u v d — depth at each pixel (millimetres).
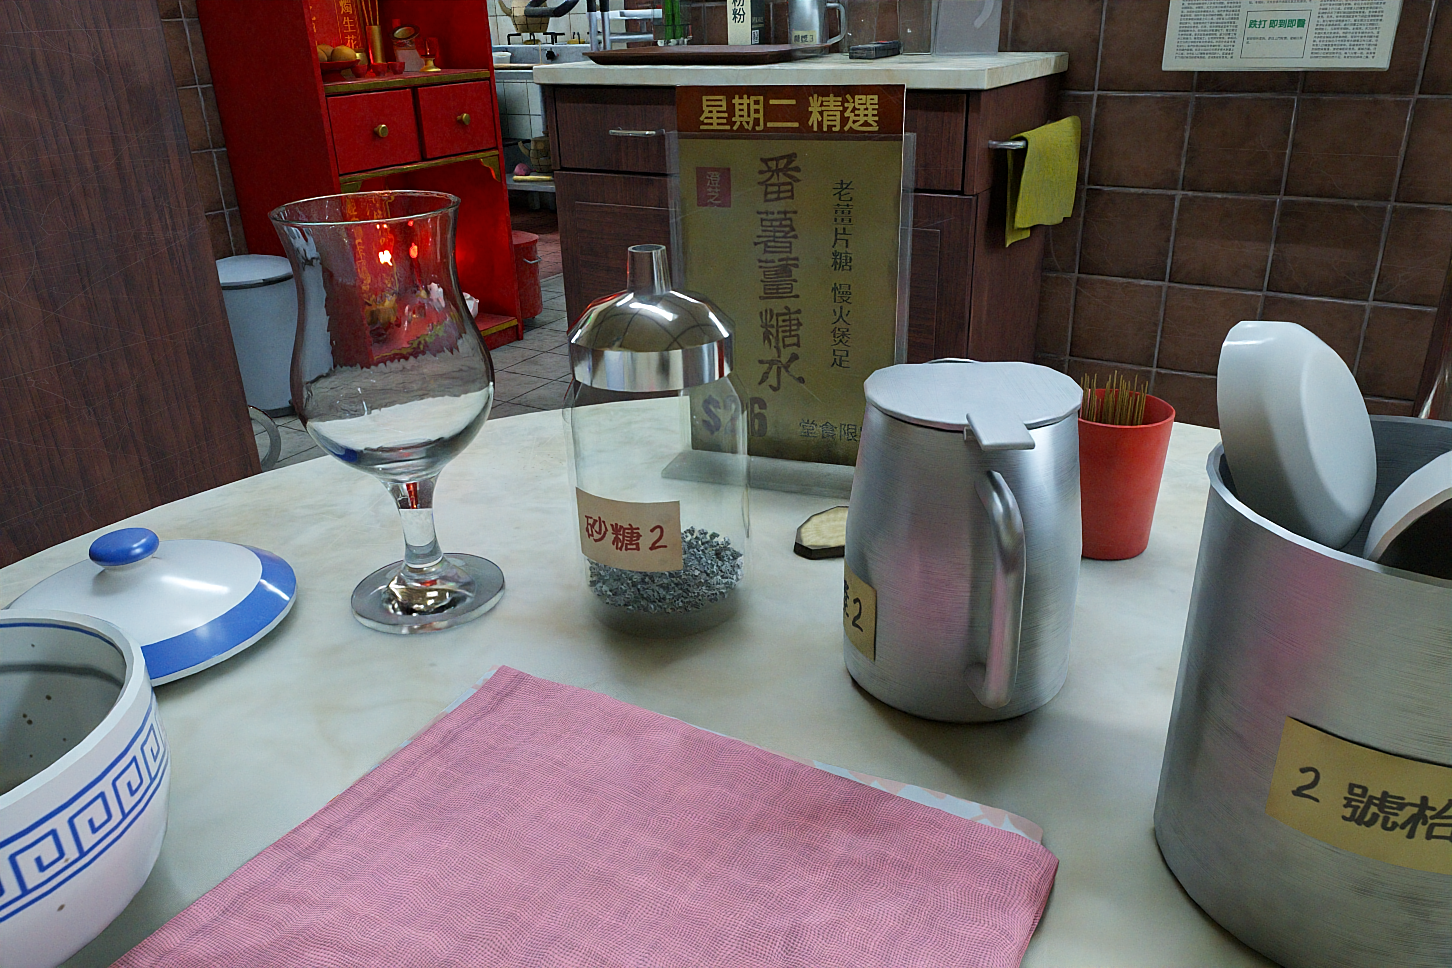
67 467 925
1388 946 233
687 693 356
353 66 2713
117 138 908
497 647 385
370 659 381
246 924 265
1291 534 218
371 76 2872
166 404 991
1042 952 256
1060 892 273
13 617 290
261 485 524
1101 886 275
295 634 397
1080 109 1849
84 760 235
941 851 275
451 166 3259
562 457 546
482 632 395
